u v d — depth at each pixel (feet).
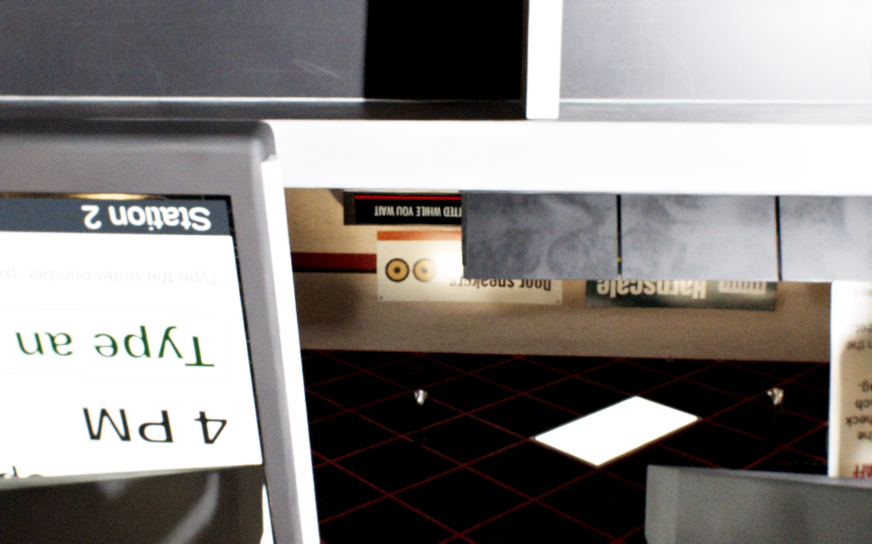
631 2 2.244
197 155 1.100
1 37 2.392
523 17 2.109
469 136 1.714
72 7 2.352
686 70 2.288
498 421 21.428
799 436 20.583
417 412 19.827
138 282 1.189
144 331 1.225
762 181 1.692
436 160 1.729
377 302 26.128
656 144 1.691
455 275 25.742
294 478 1.339
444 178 1.736
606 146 1.699
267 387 1.258
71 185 1.132
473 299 25.851
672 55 2.278
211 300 1.194
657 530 0.387
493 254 1.882
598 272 1.873
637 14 2.252
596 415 21.693
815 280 1.862
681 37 2.263
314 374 24.540
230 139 1.096
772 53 2.259
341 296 26.169
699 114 1.904
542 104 1.754
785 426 21.157
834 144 1.667
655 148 1.693
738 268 1.868
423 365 25.037
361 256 25.849
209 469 0.329
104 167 1.117
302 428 1.301
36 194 1.140
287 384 1.261
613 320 25.722
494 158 1.720
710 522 0.327
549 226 1.887
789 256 1.869
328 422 21.360
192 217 1.137
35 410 1.304
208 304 1.197
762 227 1.877
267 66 2.364
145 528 0.278
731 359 25.713
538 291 25.671
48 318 1.226
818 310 25.213
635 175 1.707
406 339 26.320
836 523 0.249
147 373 1.258
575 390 23.397
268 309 1.199
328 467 19.046
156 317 1.213
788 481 0.273
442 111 1.993
